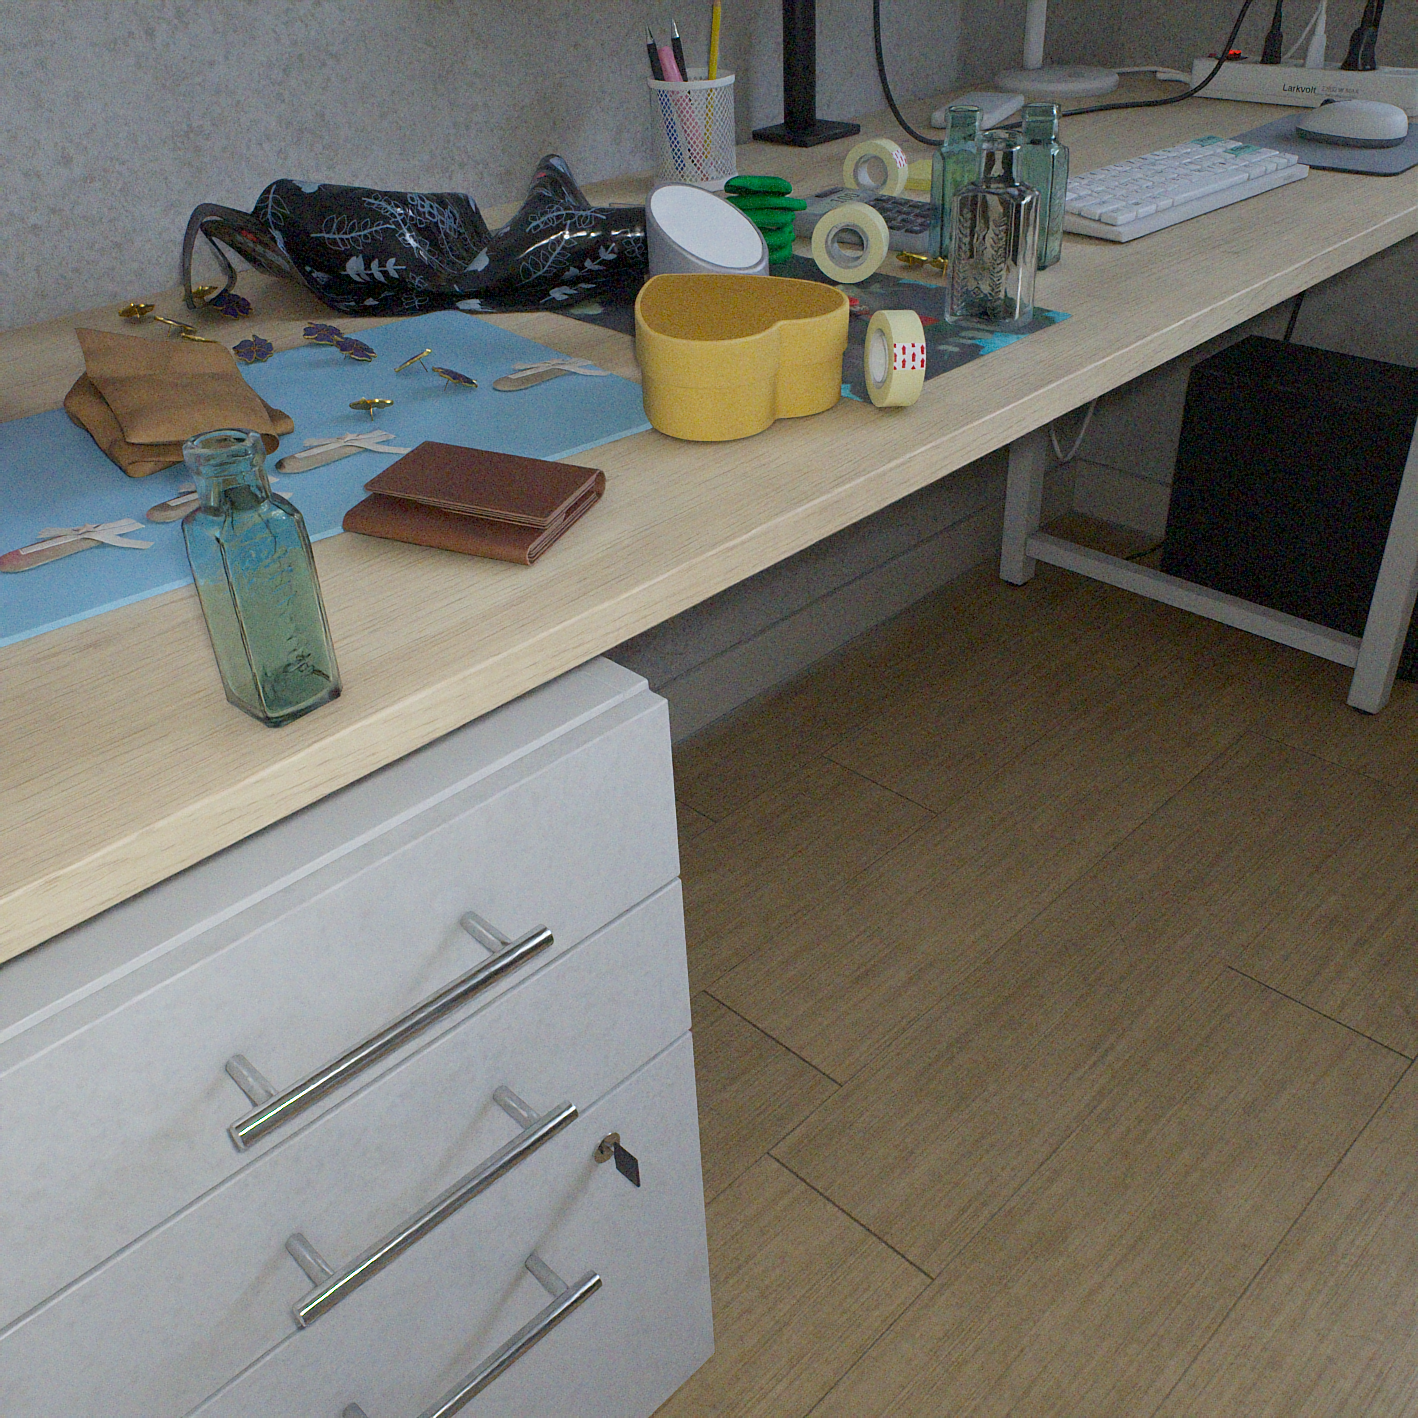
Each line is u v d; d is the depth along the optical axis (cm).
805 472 74.6
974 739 180.1
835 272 103.2
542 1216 82.6
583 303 101.9
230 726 55.7
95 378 81.8
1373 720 179.8
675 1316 99.3
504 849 68.6
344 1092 66.7
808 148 145.9
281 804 54.1
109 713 57.0
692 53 143.9
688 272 88.4
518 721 71.5
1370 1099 128.1
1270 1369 106.7
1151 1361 107.7
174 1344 64.7
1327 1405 104.1
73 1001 56.2
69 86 103.1
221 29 109.4
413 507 69.5
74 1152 56.7
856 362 88.6
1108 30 195.4
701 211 91.3
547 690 74.0
